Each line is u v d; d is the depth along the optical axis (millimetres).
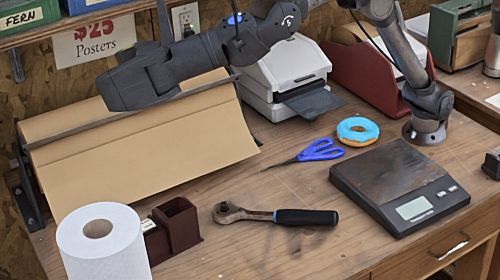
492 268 1711
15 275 1555
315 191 1299
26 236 1523
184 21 1495
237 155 1335
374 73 1519
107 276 846
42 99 1391
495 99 1499
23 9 1035
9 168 1418
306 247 1157
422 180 1241
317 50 1554
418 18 1818
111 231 870
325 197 1280
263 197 1291
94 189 1221
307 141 1459
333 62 1666
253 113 1579
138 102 1015
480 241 1374
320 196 1284
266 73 1477
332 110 1572
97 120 1211
